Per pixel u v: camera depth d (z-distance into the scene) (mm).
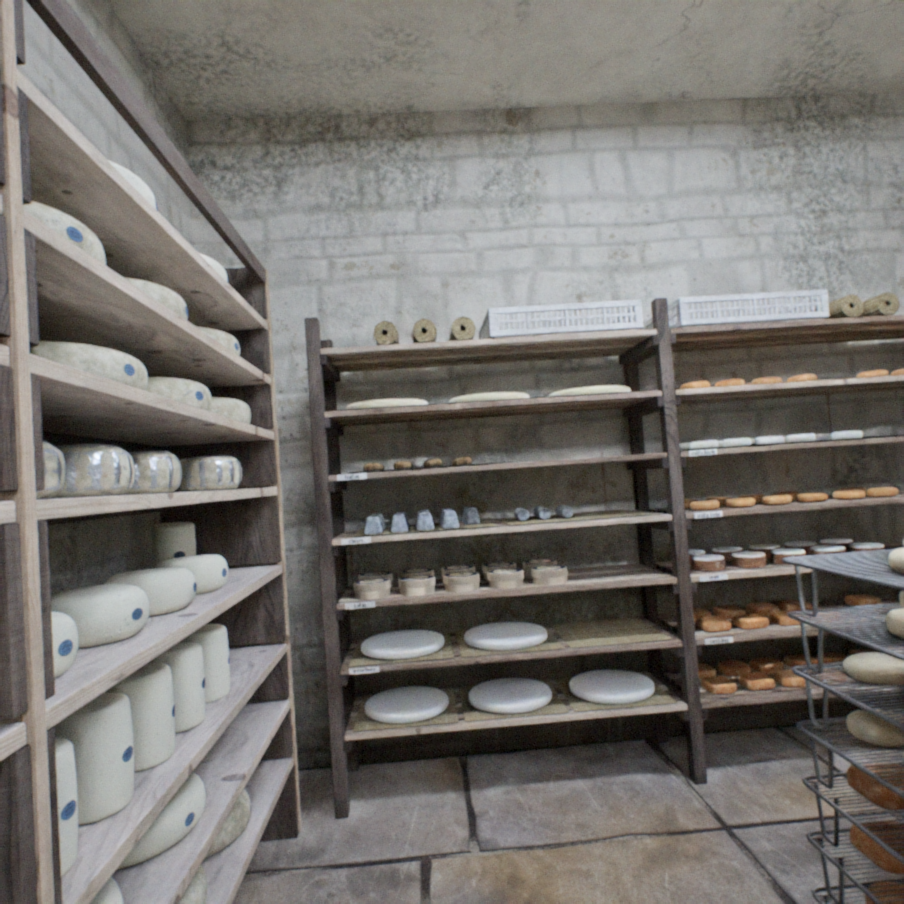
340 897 1840
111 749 1086
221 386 2212
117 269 1561
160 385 1504
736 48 2551
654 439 2834
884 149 2948
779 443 2475
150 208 1280
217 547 2193
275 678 2185
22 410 806
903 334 2772
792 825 2041
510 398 2418
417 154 2836
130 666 1064
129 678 1273
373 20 2257
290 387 2769
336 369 2634
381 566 2763
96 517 1736
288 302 2786
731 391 2409
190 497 1392
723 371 2860
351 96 2691
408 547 2770
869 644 1002
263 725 1987
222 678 1664
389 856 2026
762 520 2844
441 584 2581
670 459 2380
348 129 2828
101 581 1818
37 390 851
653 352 2563
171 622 1343
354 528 2763
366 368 2692
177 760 1298
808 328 2496
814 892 1207
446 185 2835
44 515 851
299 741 2711
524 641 2378
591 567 2747
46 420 1319
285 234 2798
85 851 983
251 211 2793
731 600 2827
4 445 775
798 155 2925
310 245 2802
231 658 2067
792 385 2418
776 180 2915
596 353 2715
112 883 1093
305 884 1912
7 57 825
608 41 2456
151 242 1411
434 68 2545
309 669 2729
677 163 2890
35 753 787
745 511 2390
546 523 2379
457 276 2819
